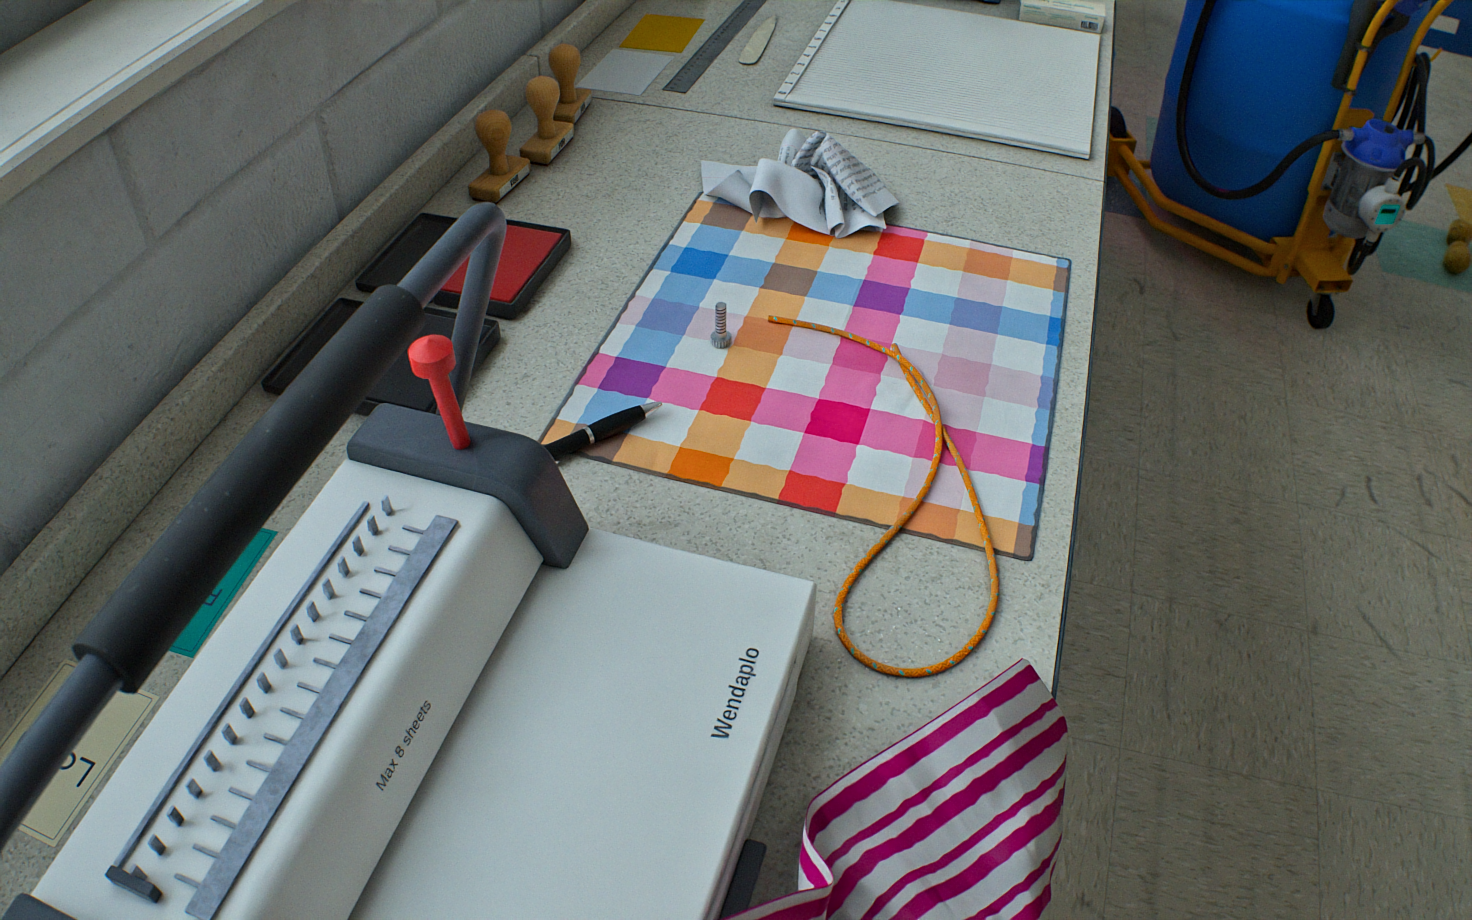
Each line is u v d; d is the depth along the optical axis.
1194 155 2.330
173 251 0.689
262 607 0.491
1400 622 1.694
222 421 0.726
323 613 0.490
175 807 0.403
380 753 0.455
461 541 0.526
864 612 0.624
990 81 1.133
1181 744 1.528
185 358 0.725
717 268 0.869
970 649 0.601
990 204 0.957
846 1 1.279
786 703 0.540
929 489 0.696
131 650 0.284
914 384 0.763
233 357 0.724
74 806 0.508
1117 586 1.746
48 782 0.260
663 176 0.975
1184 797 1.465
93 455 0.654
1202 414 2.065
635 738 0.504
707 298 0.839
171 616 0.297
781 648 0.544
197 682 0.459
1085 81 1.147
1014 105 1.092
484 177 0.937
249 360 0.742
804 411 0.747
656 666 0.534
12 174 0.523
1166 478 1.932
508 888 0.446
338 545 0.519
